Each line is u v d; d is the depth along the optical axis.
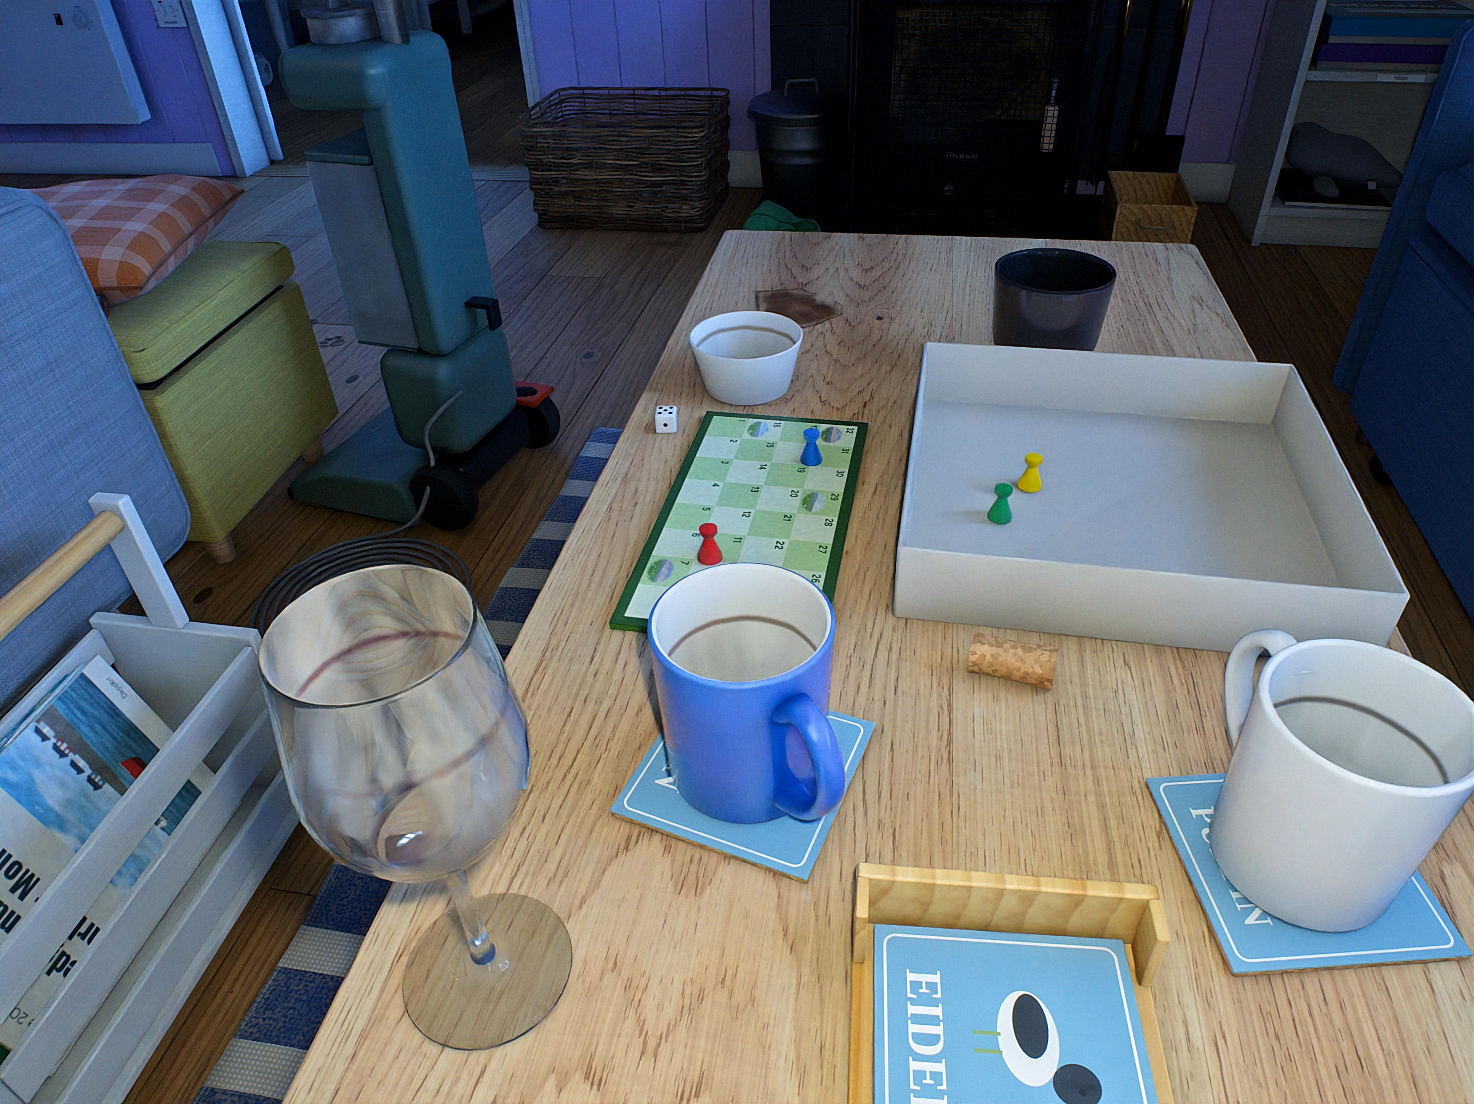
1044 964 0.389
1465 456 1.165
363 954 0.418
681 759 0.447
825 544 0.627
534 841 0.462
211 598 1.336
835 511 0.656
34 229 0.849
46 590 0.745
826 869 0.444
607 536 0.651
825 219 2.418
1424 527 1.247
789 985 0.401
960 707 0.519
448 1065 0.380
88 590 0.939
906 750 0.498
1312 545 0.612
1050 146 1.983
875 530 0.646
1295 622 0.523
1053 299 0.720
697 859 0.451
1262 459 0.691
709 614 0.472
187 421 1.251
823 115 2.257
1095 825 0.458
